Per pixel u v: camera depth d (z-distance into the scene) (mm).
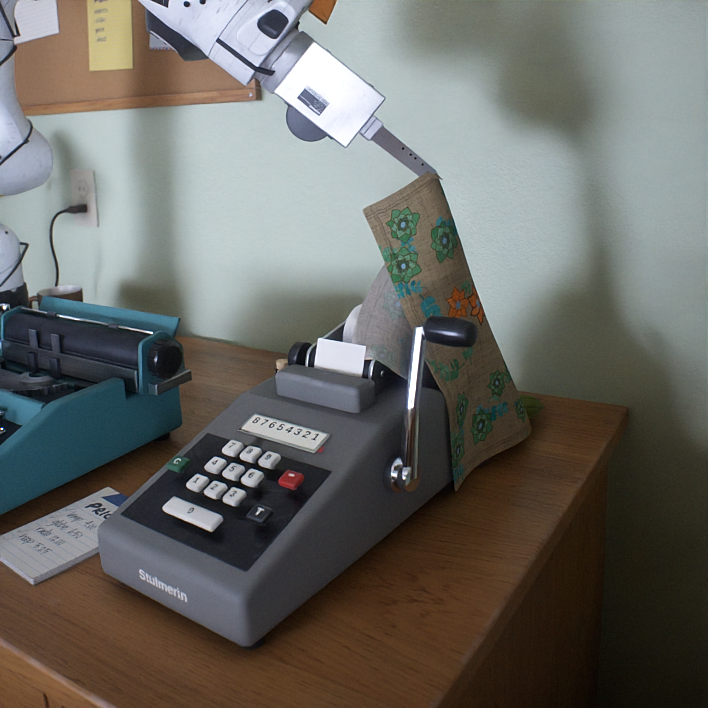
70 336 904
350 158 1144
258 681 492
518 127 999
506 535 662
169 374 834
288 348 1255
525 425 827
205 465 624
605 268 960
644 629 984
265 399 717
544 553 649
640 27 900
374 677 492
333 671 500
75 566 635
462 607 564
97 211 1468
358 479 610
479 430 784
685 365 920
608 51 924
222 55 714
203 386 1083
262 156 1233
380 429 640
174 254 1370
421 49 1060
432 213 763
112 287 1474
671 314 922
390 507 651
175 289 1380
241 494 582
